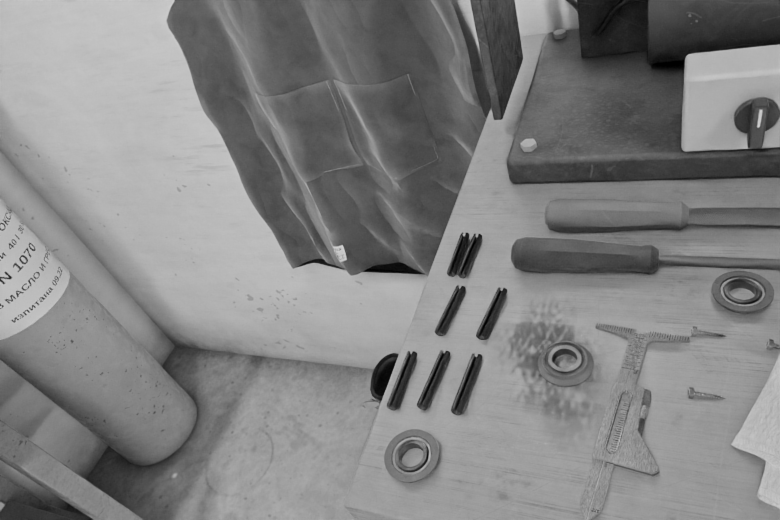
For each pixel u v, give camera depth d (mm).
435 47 835
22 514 1246
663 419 368
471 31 817
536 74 648
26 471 957
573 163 531
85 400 1381
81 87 1147
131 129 1193
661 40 527
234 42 930
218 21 913
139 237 1490
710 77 438
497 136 638
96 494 1076
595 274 465
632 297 440
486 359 438
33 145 1339
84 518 1370
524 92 686
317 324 1534
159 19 968
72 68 1116
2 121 1308
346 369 1644
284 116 970
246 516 1413
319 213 1126
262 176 1141
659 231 478
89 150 1288
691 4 499
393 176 980
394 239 1159
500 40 584
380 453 408
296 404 1608
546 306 457
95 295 1643
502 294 467
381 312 1401
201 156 1187
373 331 1474
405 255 1179
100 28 1022
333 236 1160
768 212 444
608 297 446
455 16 757
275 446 1531
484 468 379
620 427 368
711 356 389
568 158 531
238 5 847
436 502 373
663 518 329
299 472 1456
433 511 369
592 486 348
